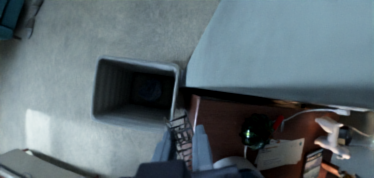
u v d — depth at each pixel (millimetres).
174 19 1184
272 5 54
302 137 430
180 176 60
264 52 59
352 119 654
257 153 406
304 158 422
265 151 407
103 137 1074
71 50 1068
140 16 1153
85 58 1084
